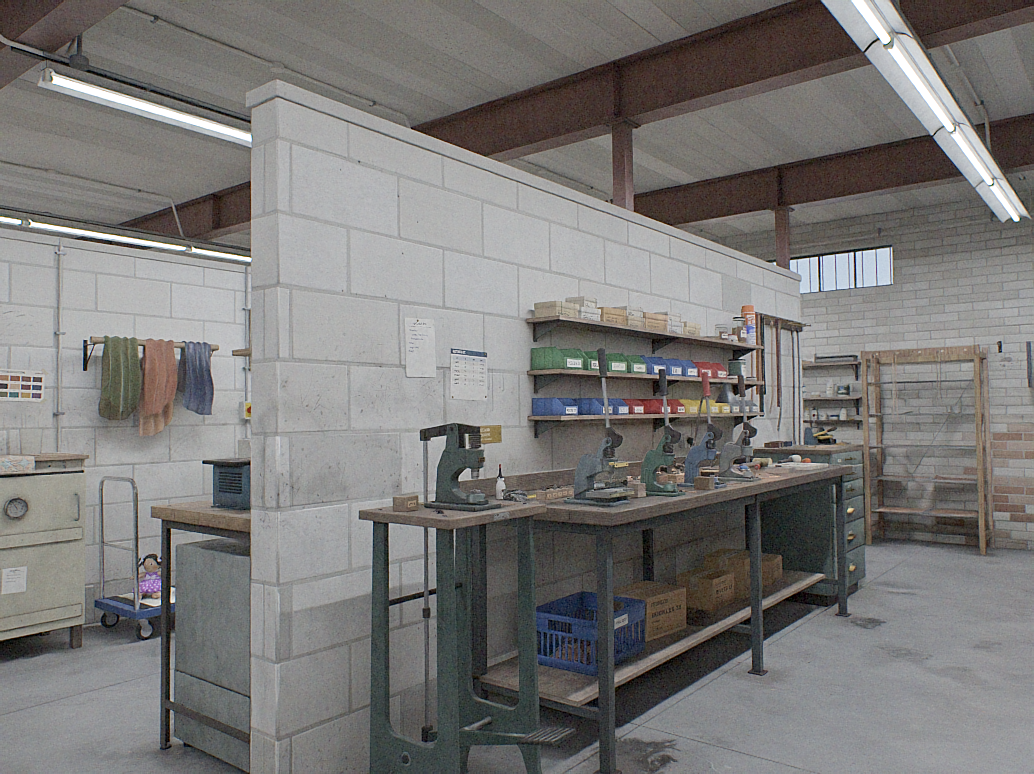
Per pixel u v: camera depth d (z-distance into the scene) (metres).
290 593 2.409
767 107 4.785
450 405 2.981
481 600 2.947
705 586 3.873
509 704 3.195
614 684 2.620
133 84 3.567
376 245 2.718
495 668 3.018
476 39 3.876
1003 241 6.791
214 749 2.705
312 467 2.484
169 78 4.284
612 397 3.878
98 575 4.611
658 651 3.209
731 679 3.513
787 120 5.004
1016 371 6.712
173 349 4.835
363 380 2.657
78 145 5.321
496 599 3.156
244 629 2.610
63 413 4.464
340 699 2.540
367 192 2.695
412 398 2.830
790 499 4.924
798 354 5.784
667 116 4.055
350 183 2.639
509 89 4.477
